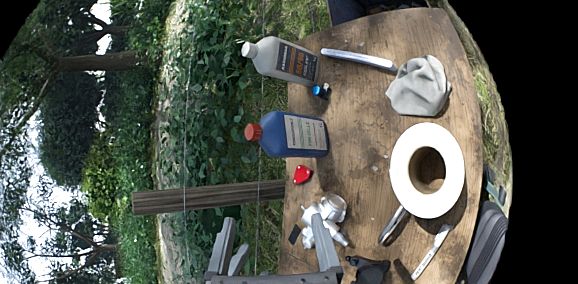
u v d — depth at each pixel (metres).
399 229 0.400
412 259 0.360
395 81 0.364
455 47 0.200
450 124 0.276
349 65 0.486
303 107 0.655
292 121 0.513
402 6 0.656
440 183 0.311
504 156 0.350
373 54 0.415
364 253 0.482
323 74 0.569
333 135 0.565
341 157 0.547
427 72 0.272
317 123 0.558
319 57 0.567
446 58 0.240
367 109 0.462
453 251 0.265
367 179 0.480
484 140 0.531
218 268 0.210
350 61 0.481
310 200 0.653
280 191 0.906
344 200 0.543
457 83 0.235
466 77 0.204
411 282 0.351
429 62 0.274
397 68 0.367
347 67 0.493
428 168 0.337
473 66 0.456
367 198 0.481
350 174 0.524
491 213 0.285
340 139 0.545
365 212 0.486
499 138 0.388
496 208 0.274
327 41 0.533
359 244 0.498
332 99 0.554
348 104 0.510
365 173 0.484
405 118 0.376
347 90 0.506
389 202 0.426
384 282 0.419
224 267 0.216
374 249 0.457
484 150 0.539
